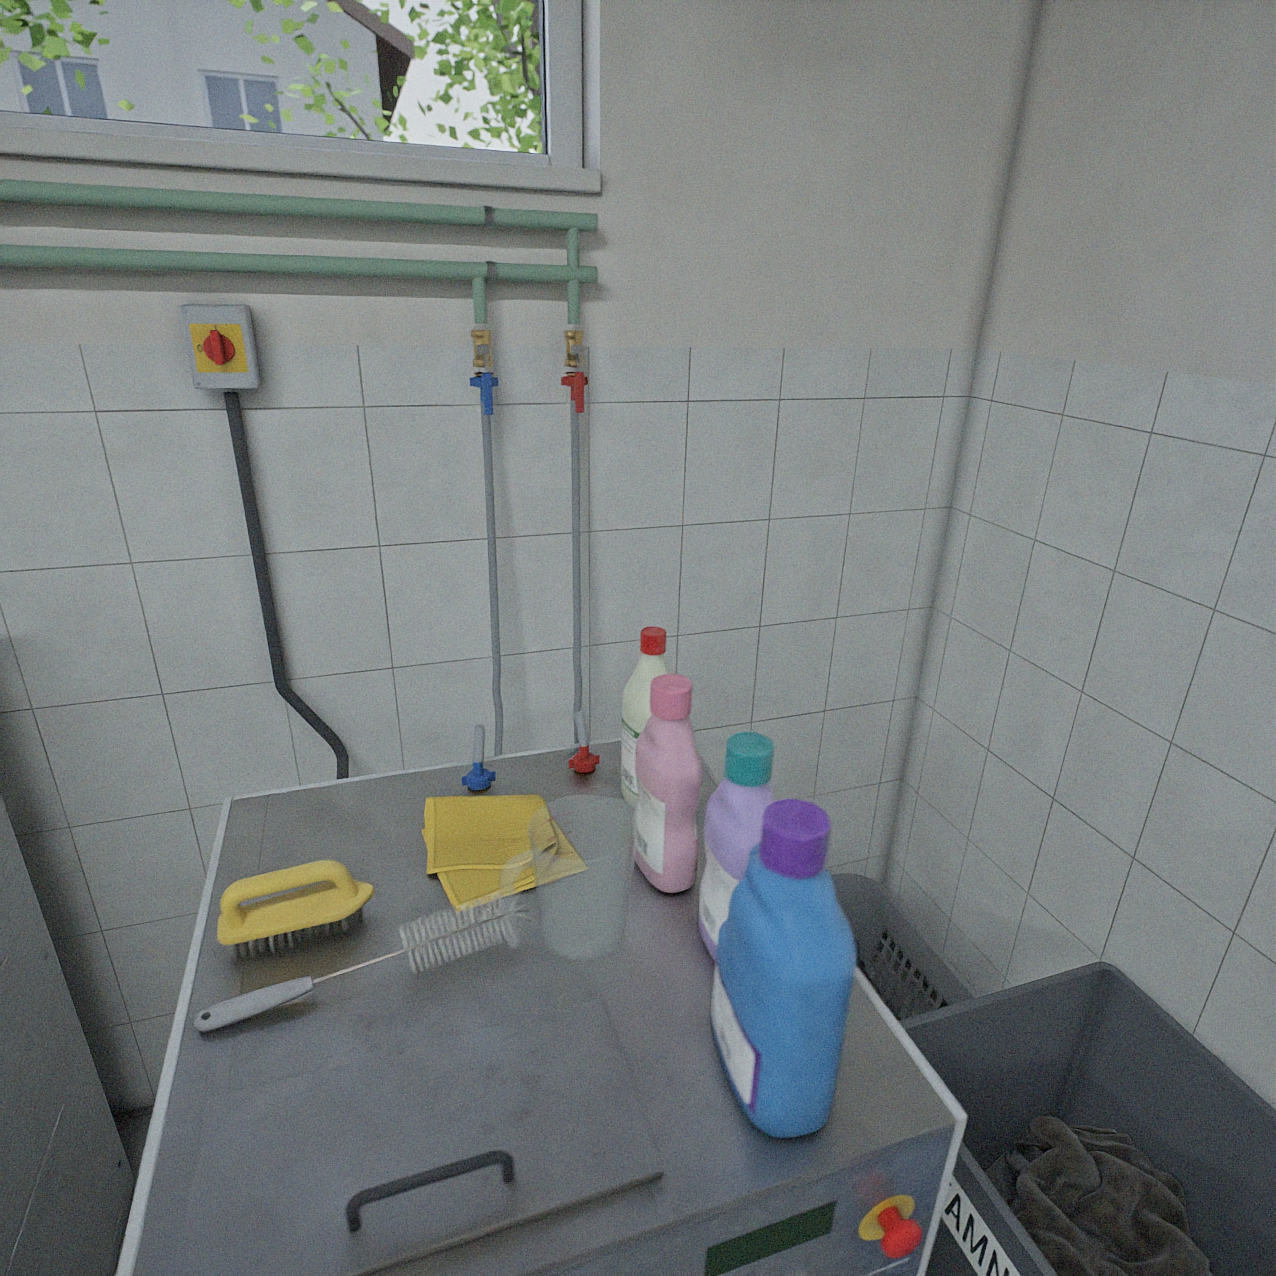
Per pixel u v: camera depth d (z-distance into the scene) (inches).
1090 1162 52.10
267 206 47.24
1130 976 61.48
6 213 45.48
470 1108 28.78
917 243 63.97
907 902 88.24
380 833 43.29
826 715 79.78
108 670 56.46
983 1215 46.46
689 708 37.36
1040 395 63.69
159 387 51.04
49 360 48.68
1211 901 54.58
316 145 52.12
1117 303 56.47
